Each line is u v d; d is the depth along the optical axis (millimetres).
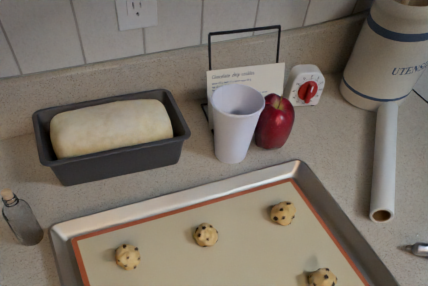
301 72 701
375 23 665
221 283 540
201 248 571
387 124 689
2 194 489
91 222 580
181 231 587
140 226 590
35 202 615
